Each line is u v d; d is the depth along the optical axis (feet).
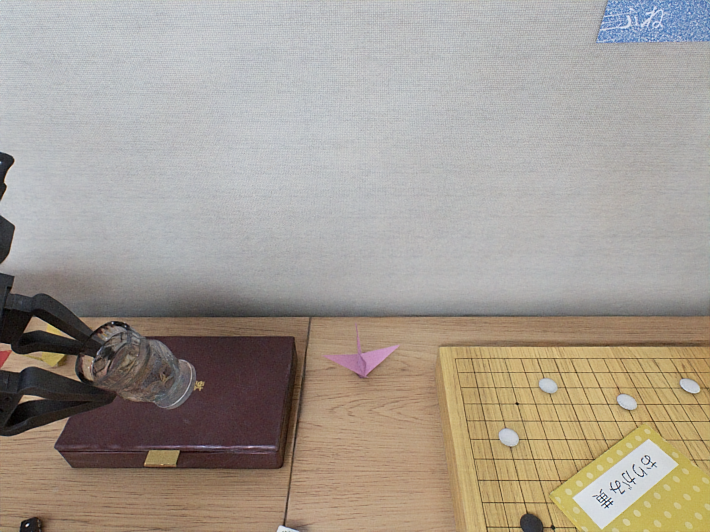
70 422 1.912
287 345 2.210
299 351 2.408
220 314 2.691
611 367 2.046
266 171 2.091
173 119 1.940
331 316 2.690
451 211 2.215
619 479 1.638
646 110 1.890
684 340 2.424
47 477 1.917
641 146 1.990
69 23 1.709
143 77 1.831
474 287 2.529
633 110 1.890
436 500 1.822
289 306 2.641
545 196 2.155
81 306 2.663
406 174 2.091
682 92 1.841
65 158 2.062
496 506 1.602
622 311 2.633
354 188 2.141
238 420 1.907
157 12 1.682
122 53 1.774
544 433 1.809
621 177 2.087
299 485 1.875
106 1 1.661
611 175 2.081
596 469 1.667
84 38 1.742
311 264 2.439
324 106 1.896
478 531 1.542
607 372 2.024
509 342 2.432
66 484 1.893
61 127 1.969
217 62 1.791
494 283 2.508
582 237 2.304
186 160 2.061
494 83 1.828
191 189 2.156
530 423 1.843
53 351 1.321
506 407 1.900
